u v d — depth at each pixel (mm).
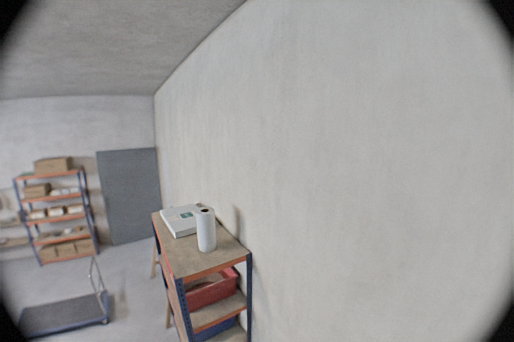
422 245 417
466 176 331
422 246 417
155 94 3662
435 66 350
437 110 365
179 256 1060
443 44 325
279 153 834
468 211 330
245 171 1081
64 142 3068
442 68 339
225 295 1251
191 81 1697
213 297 1195
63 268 2839
